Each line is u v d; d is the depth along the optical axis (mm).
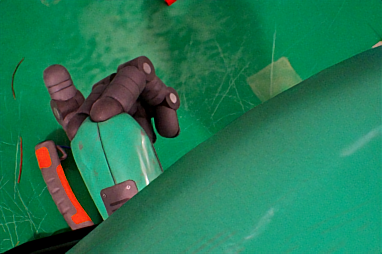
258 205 57
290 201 57
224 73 921
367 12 945
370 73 63
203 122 904
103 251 61
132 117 687
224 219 58
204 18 941
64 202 854
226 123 904
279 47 931
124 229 62
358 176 57
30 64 923
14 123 902
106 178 680
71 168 888
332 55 929
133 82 712
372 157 57
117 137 675
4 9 943
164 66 923
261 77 920
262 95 914
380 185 56
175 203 61
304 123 61
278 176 58
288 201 57
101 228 66
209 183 61
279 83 919
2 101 910
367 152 58
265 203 57
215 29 937
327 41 934
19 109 907
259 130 63
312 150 59
